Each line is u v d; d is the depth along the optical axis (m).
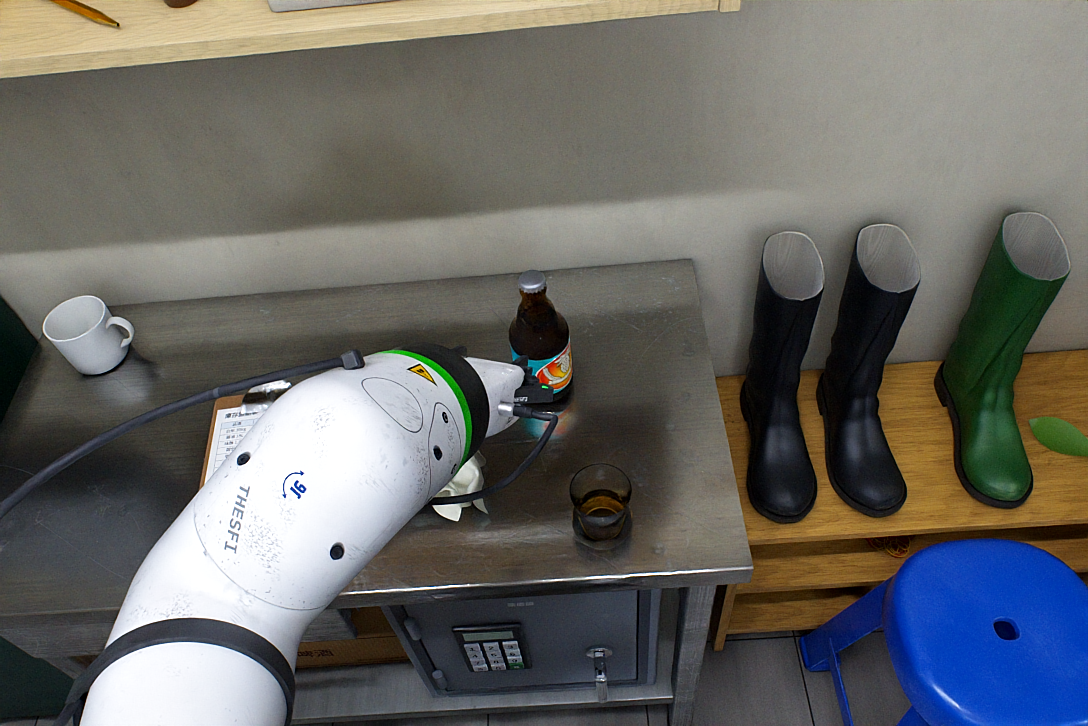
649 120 1.060
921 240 1.234
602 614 1.165
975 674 1.112
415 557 0.976
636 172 1.122
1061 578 1.180
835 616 1.461
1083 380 1.395
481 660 1.251
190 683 0.411
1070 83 1.036
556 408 1.093
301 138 1.066
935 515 1.267
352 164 1.099
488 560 0.966
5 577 1.006
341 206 1.153
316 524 0.445
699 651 1.212
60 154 1.075
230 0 0.746
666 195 1.154
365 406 0.447
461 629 1.173
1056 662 1.113
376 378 0.486
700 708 1.563
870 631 1.331
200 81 1.000
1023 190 1.166
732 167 1.121
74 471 1.096
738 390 1.443
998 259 1.155
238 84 1.004
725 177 1.133
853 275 1.167
